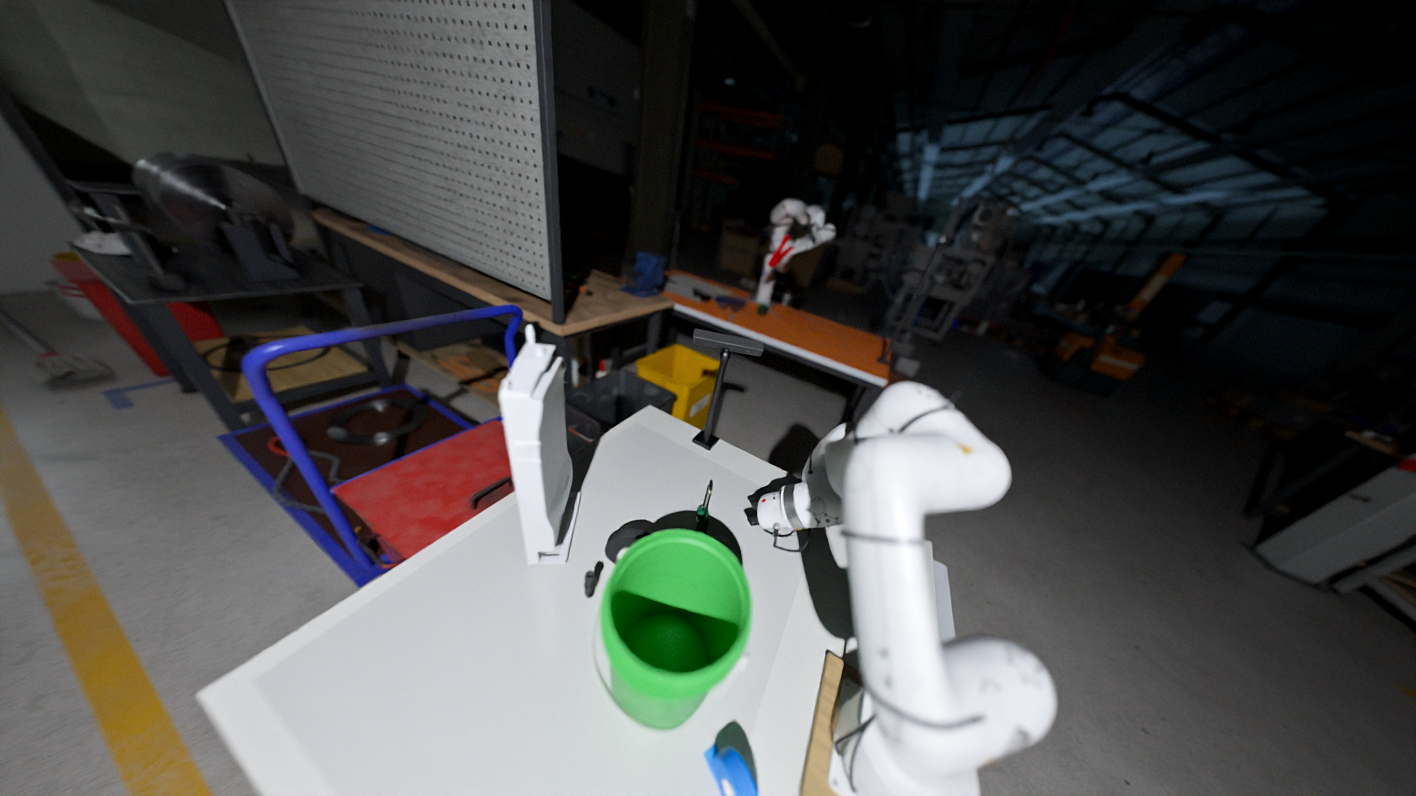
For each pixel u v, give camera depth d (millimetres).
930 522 2051
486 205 1227
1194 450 4028
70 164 3504
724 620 467
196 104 3945
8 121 1910
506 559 581
